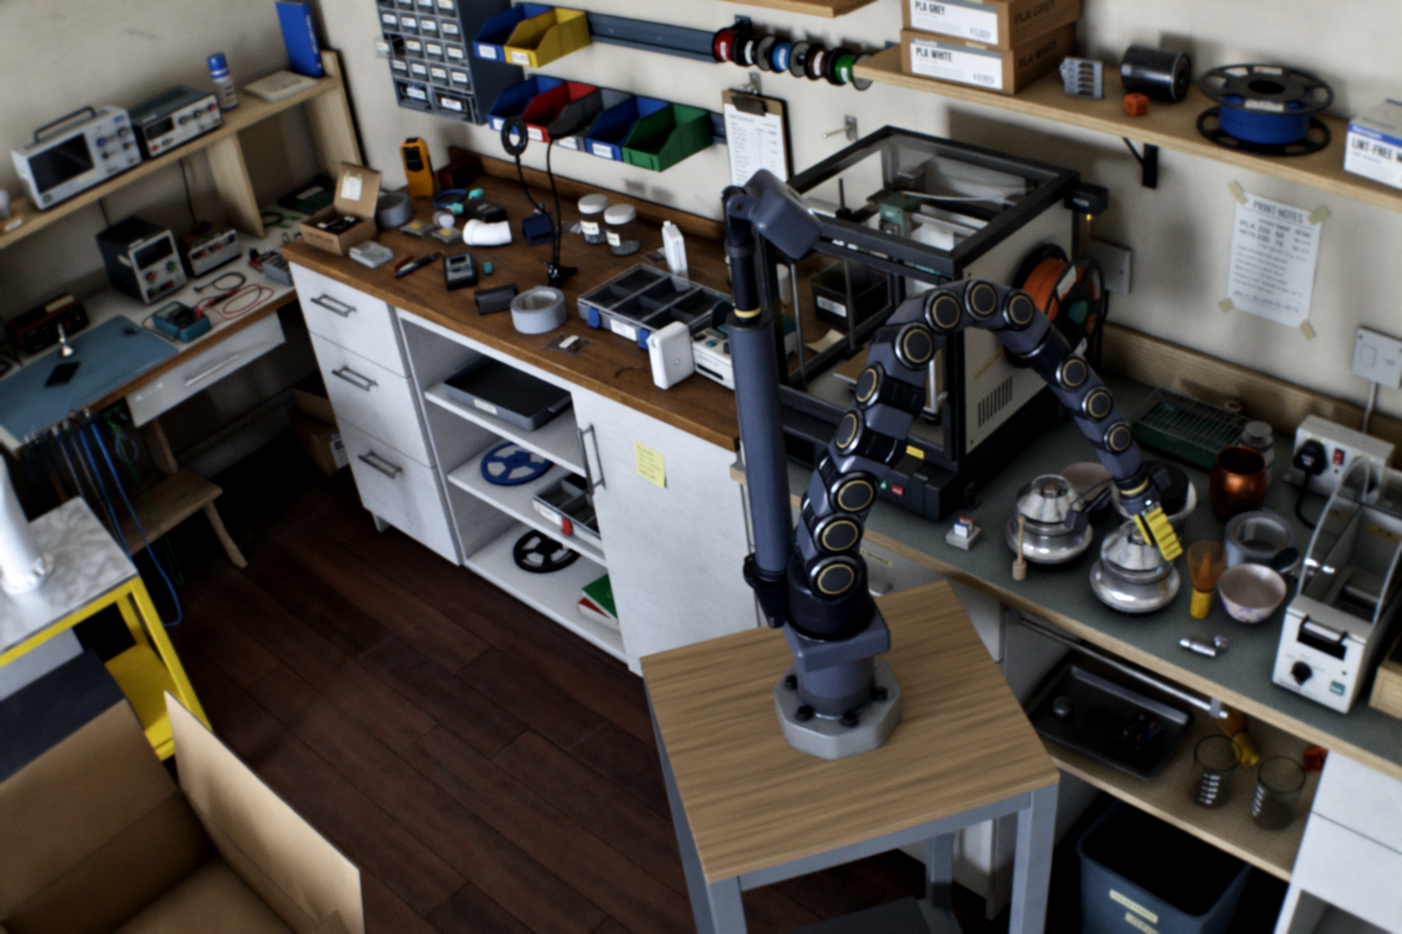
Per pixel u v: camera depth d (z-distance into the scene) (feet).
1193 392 7.524
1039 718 7.258
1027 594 6.443
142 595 8.865
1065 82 6.544
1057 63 6.855
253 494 13.172
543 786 9.734
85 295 11.796
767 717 5.978
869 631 5.467
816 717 5.741
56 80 10.834
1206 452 7.148
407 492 11.367
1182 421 7.399
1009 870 8.206
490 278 9.736
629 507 8.967
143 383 10.419
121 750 5.694
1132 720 7.133
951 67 6.760
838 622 5.412
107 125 10.567
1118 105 6.399
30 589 8.706
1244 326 7.133
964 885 8.225
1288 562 6.052
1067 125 7.282
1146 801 6.705
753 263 4.956
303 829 5.043
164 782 5.865
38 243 11.256
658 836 9.250
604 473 8.967
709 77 9.027
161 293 11.349
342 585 11.857
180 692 9.444
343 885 4.936
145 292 11.298
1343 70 5.955
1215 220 6.926
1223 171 6.736
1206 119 6.183
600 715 10.256
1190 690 7.276
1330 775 5.667
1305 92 5.873
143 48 11.359
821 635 5.478
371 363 10.599
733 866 5.336
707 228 9.773
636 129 9.173
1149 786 6.781
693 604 9.036
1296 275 6.722
